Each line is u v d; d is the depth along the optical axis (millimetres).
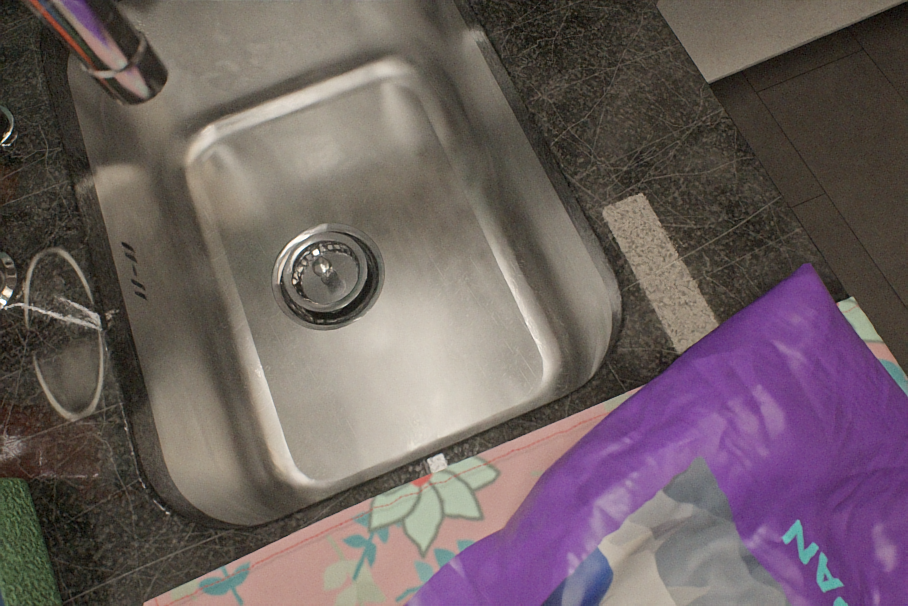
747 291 348
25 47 426
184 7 506
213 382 506
